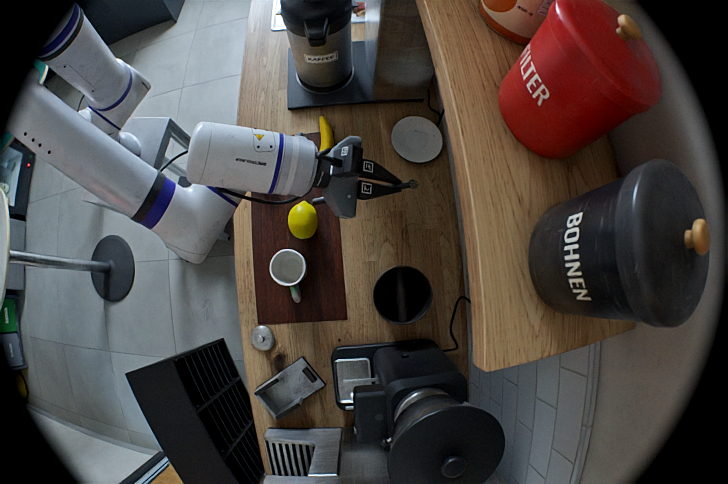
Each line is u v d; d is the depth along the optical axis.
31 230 1.788
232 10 2.012
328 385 0.837
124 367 1.687
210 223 0.559
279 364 0.842
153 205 0.479
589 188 0.278
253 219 0.887
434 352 0.709
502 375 0.627
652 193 0.130
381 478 0.512
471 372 0.833
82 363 1.675
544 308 0.264
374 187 0.572
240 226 0.886
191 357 1.292
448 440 0.360
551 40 0.173
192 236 0.545
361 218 0.892
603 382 0.309
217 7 2.021
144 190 0.462
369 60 0.853
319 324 0.857
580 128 0.209
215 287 1.763
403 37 0.623
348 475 0.532
